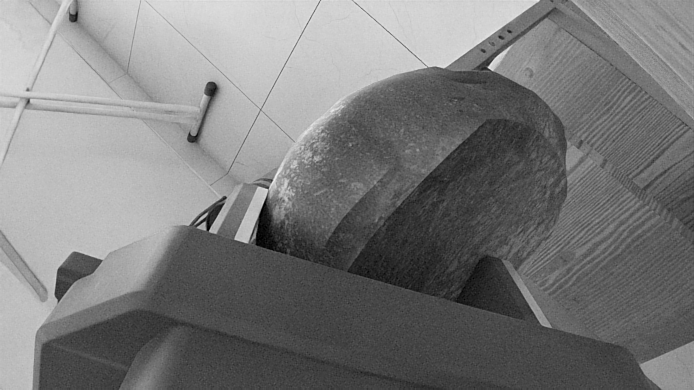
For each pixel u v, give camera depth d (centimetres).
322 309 9.3
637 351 83.2
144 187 211.8
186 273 9.0
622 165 92.0
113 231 199.8
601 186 71.0
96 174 206.8
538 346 10.3
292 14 154.2
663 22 29.5
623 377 10.2
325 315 9.2
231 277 9.3
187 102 213.8
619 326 82.6
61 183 200.1
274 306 9.0
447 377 8.8
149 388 7.1
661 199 90.8
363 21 141.1
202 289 8.8
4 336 169.7
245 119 197.1
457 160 14.5
